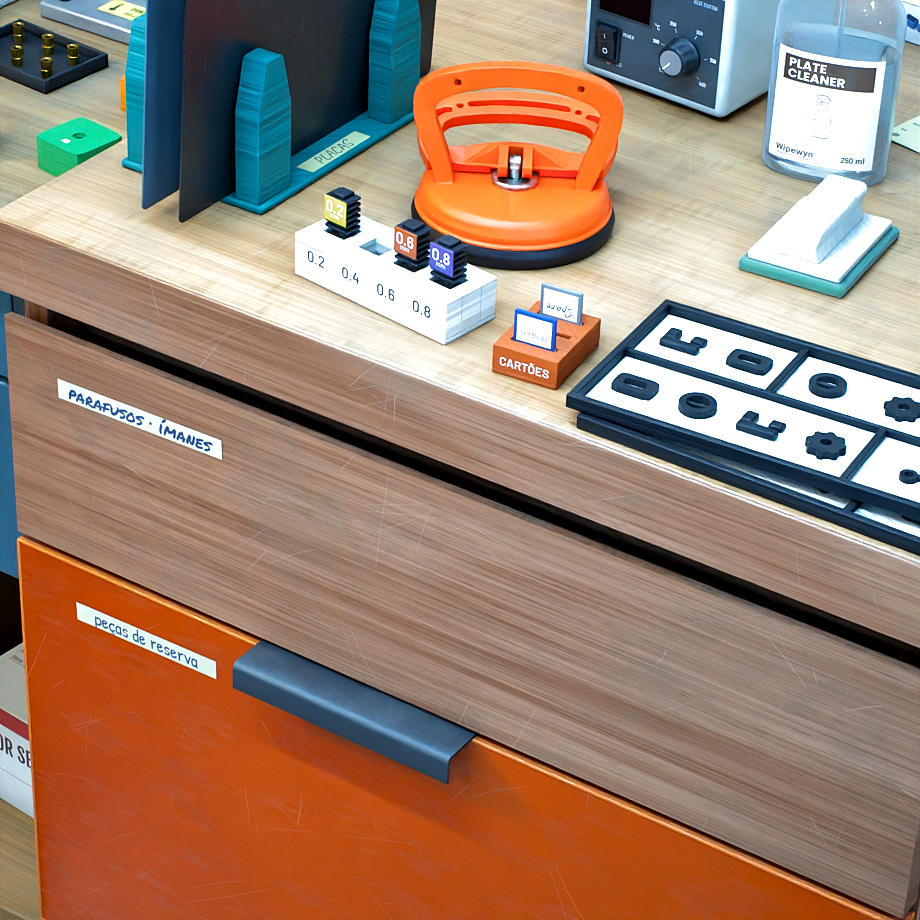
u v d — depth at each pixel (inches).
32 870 88.04
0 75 72.87
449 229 61.16
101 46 74.68
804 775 56.21
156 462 63.01
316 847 66.04
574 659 58.38
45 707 69.56
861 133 64.07
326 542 61.04
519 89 68.78
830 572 53.29
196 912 69.90
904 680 53.63
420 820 63.48
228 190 63.01
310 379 58.85
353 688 62.49
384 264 58.93
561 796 60.50
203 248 61.35
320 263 59.78
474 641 59.83
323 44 64.10
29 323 63.39
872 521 52.64
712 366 57.12
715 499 54.08
